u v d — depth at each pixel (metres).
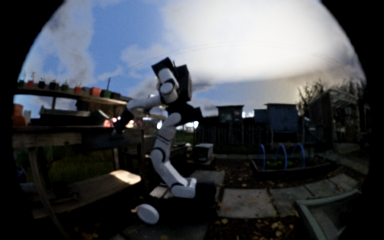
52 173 0.740
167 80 0.636
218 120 5.571
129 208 0.882
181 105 0.889
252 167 2.008
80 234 0.278
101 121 0.660
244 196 1.128
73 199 0.414
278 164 1.629
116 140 0.767
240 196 1.140
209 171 2.098
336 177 0.595
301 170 1.231
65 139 0.372
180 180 0.940
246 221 0.705
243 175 1.770
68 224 0.273
